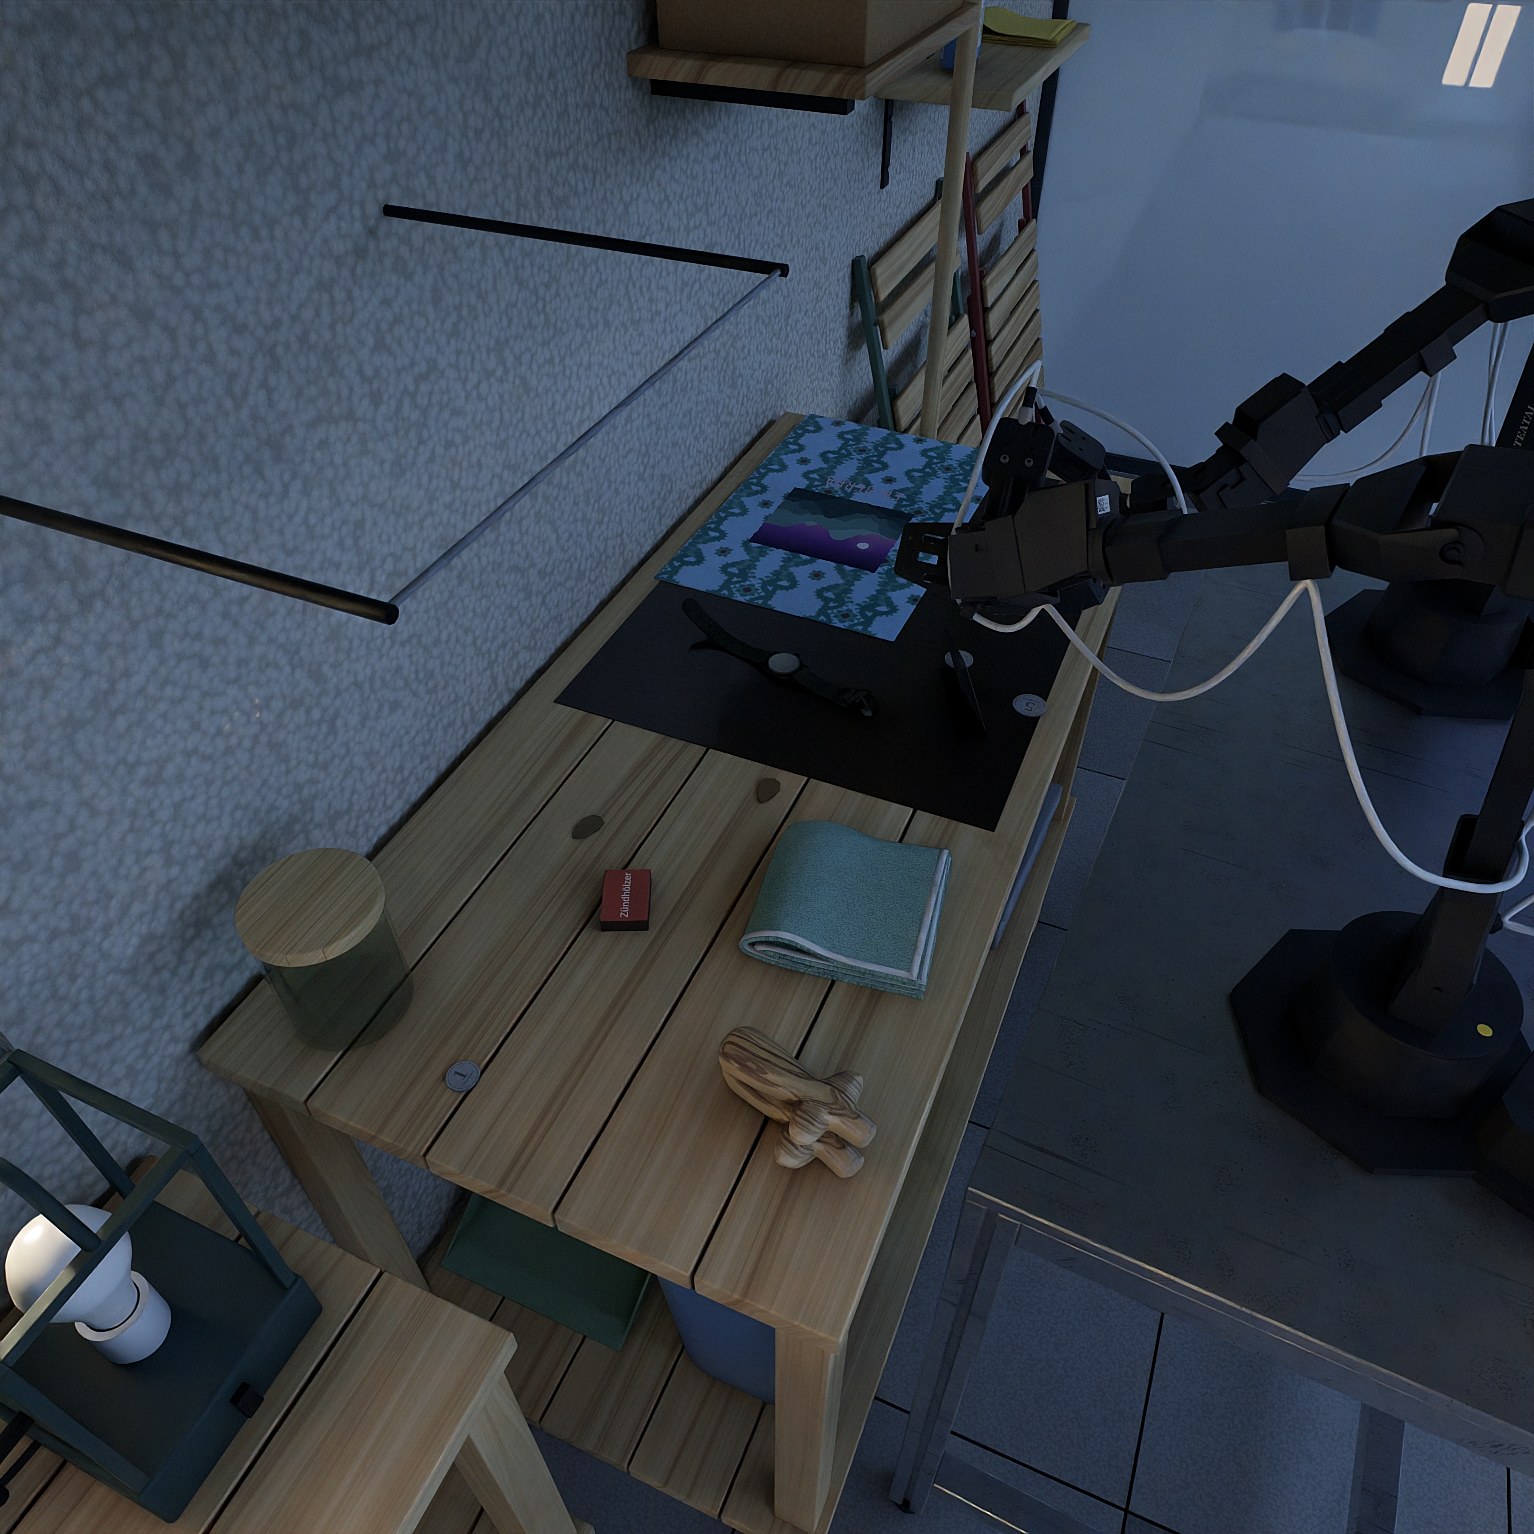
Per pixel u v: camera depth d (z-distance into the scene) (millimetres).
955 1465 1189
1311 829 998
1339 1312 699
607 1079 780
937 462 1398
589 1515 1276
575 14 890
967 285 2271
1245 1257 725
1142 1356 1397
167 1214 701
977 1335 897
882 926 849
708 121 1130
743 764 1009
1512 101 2107
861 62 921
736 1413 1110
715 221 1203
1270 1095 803
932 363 1454
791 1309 668
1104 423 2818
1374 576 597
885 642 1136
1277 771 1052
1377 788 1035
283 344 713
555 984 838
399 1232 1082
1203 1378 1378
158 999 768
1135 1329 1420
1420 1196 753
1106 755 2189
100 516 627
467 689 1014
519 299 926
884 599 1187
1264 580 1278
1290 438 913
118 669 666
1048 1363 1392
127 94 574
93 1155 652
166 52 587
